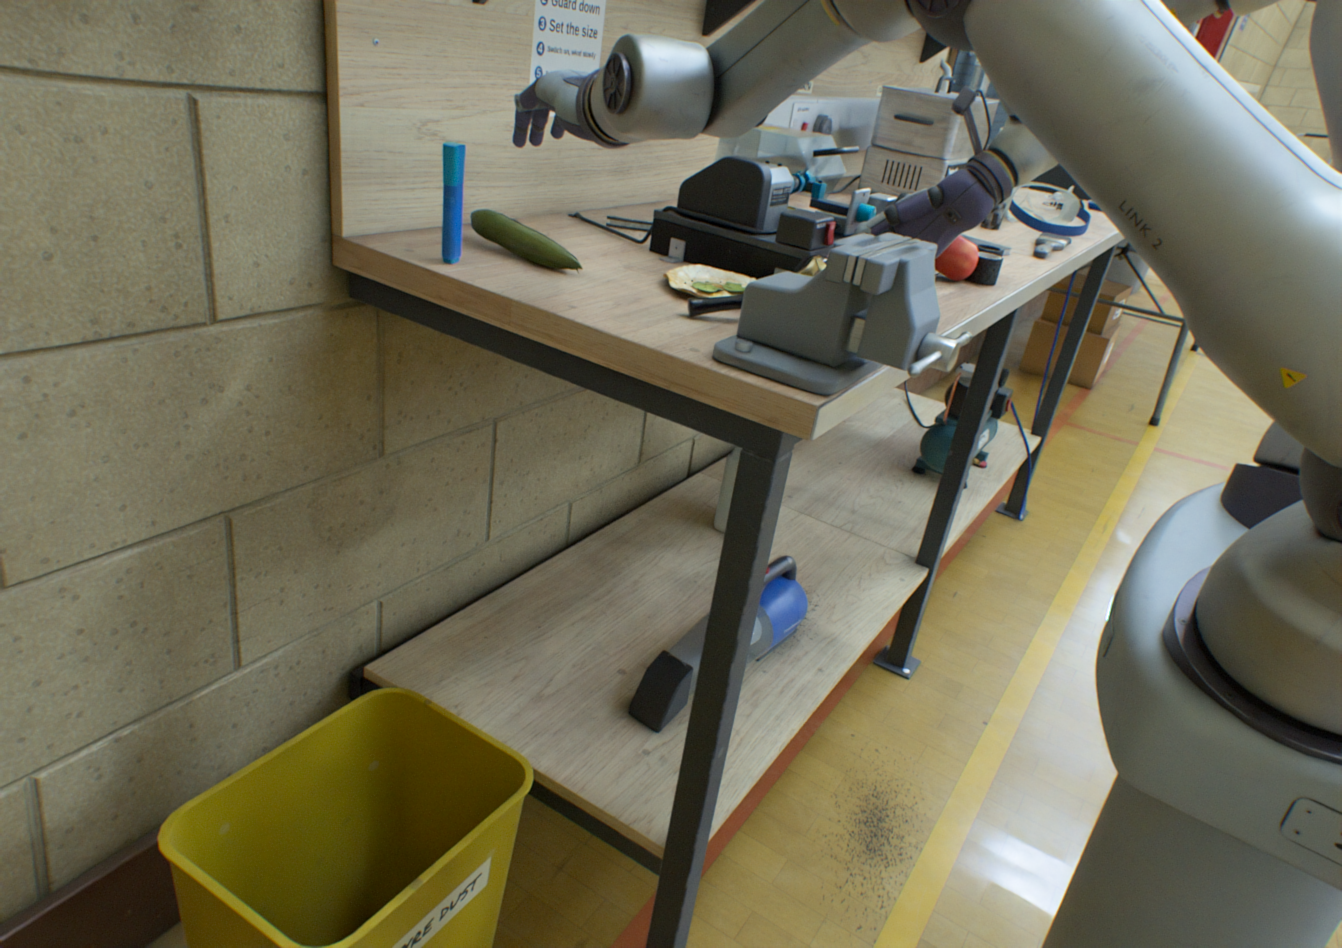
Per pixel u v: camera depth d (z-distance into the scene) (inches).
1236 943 30.98
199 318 39.33
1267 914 30.30
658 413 37.66
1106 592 96.22
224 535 44.28
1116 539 107.77
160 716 44.82
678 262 48.80
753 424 35.50
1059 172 139.73
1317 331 18.93
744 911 55.09
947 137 74.19
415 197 45.53
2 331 33.64
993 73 22.06
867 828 62.27
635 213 58.66
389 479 51.89
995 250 56.58
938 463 87.96
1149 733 23.96
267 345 42.45
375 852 49.30
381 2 40.53
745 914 54.92
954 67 103.66
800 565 71.75
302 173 40.99
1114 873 33.32
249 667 48.41
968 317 47.63
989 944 55.86
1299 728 22.62
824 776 65.96
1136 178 20.48
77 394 36.35
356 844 48.05
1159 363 179.53
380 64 41.46
